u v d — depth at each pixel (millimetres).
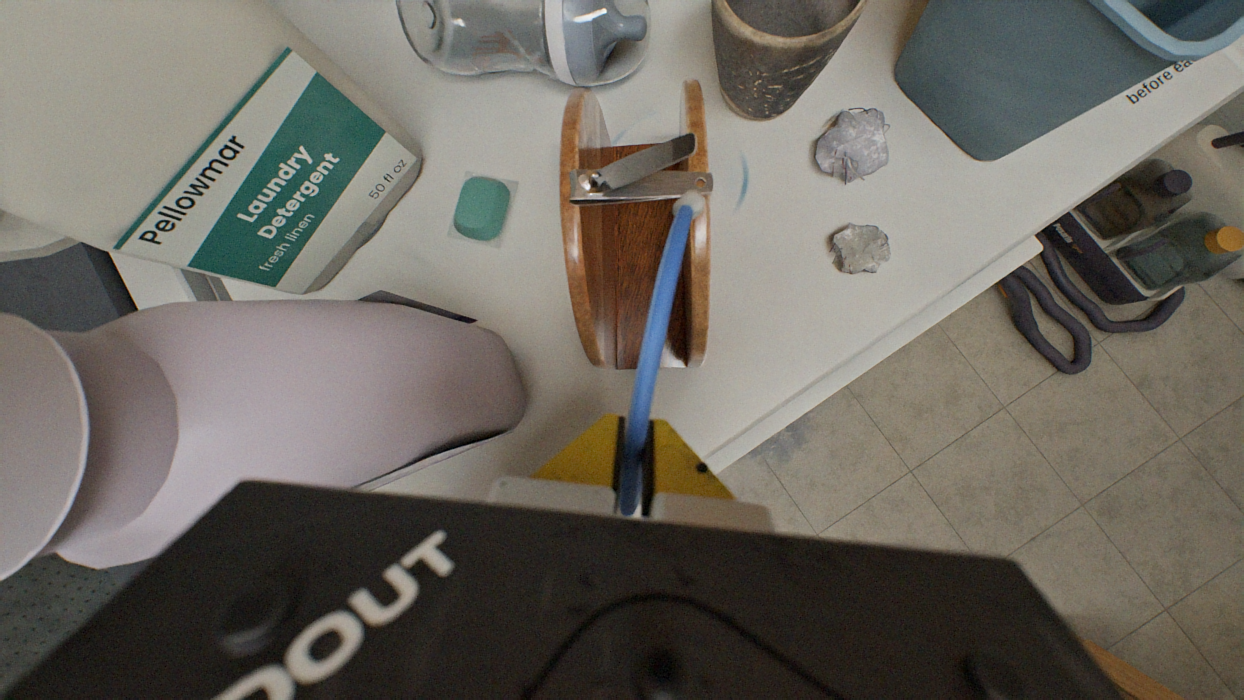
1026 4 207
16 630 537
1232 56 291
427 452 190
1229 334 1115
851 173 289
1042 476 1117
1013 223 290
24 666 517
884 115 304
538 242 315
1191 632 1058
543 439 300
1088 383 1130
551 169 319
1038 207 289
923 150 299
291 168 242
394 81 337
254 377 134
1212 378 1108
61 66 158
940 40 254
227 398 128
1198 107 287
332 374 152
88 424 100
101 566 131
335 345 157
